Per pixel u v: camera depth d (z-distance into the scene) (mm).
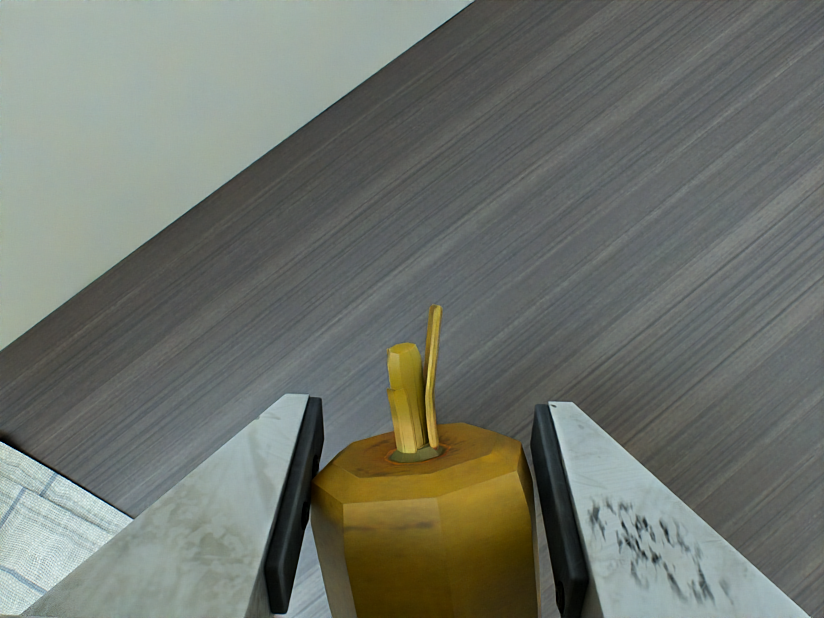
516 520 84
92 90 166
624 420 225
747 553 215
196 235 244
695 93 247
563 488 85
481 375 230
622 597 69
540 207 241
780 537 216
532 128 247
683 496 220
